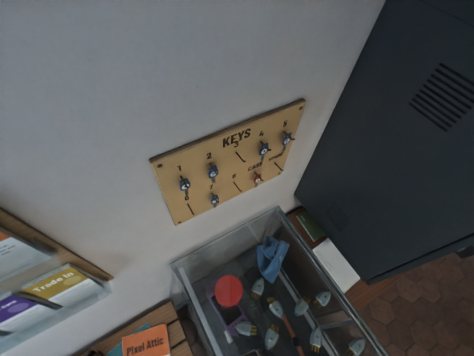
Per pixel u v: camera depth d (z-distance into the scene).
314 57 0.504
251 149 0.616
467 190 0.491
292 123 0.623
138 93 0.366
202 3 0.318
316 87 0.587
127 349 1.181
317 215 1.007
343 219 0.874
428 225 0.596
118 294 0.937
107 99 0.349
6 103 0.290
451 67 0.434
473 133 0.445
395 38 0.493
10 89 0.282
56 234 0.507
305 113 0.650
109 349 1.187
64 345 1.057
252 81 0.466
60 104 0.322
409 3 0.449
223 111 0.487
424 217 0.596
